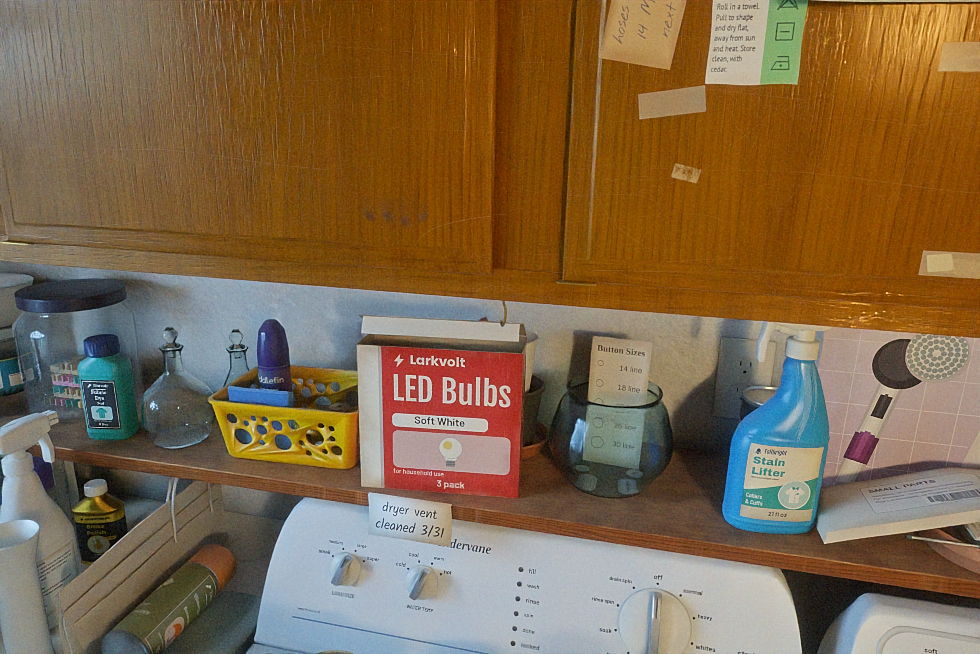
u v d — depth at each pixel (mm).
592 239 579
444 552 874
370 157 605
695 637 802
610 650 818
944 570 720
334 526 908
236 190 643
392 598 879
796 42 506
